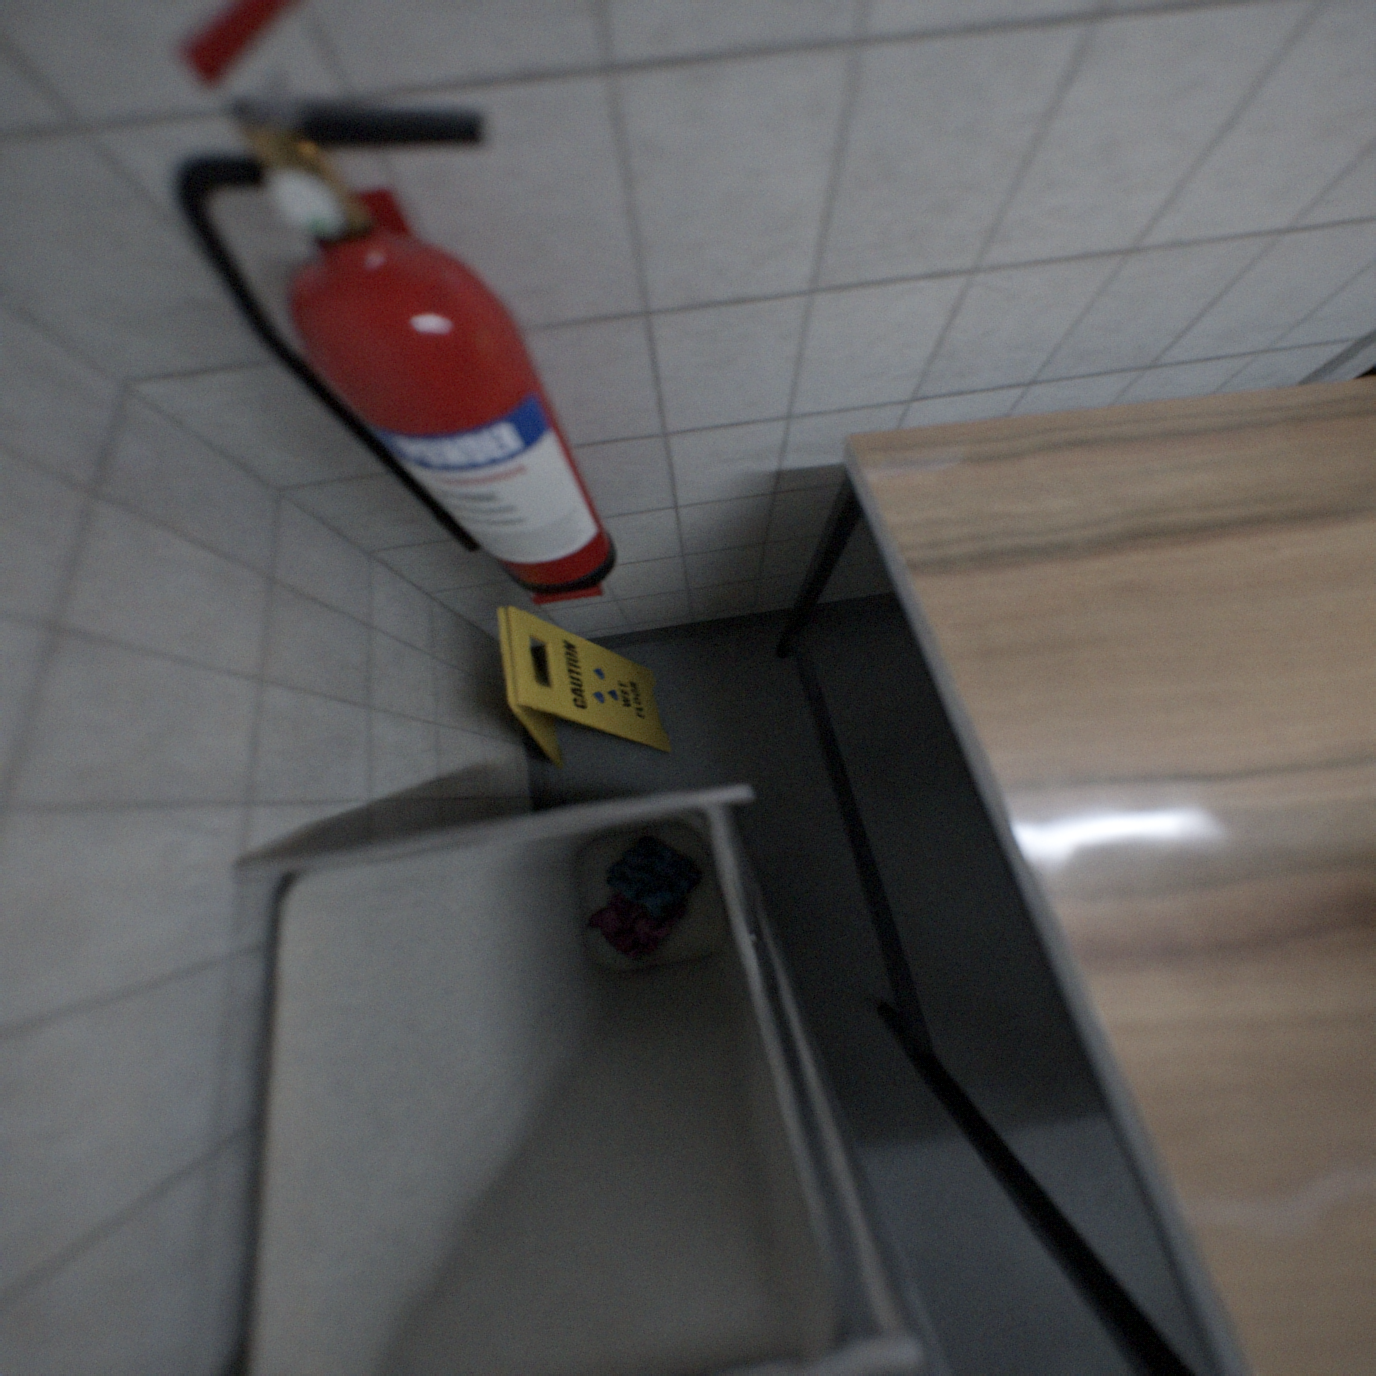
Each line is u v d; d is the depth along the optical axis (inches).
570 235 14.10
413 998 16.97
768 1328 10.68
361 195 12.39
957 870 41.21
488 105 11.31
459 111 9.33
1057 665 15.92
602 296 15.91
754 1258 12.24
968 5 11.01
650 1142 16.77
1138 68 12.53
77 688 12.60
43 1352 9.31
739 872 20.91
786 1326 10.65
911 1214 33.02
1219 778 14.40
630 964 32.06
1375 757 14.51
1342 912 12.98
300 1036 12.86
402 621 28.66
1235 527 17.82
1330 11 12.07
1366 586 16.74
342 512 23.90
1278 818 13.93
